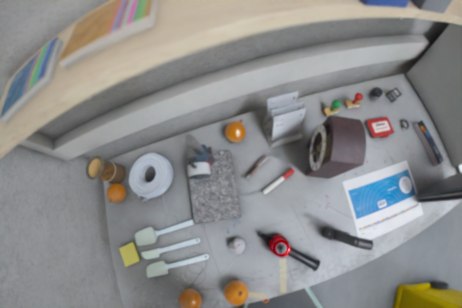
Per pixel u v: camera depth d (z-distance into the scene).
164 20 0.178
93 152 0.713
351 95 0.646
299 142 0.624
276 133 0.579
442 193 0.368
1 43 0.179
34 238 0.384
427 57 0.476
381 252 0.476
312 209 0.555
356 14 0.163
